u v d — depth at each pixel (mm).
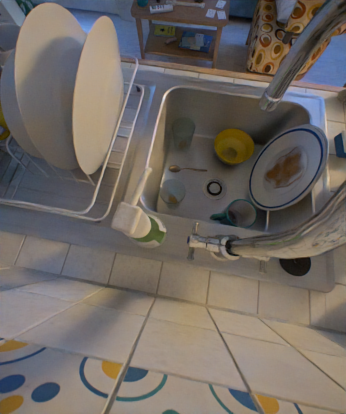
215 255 340
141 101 435
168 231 361
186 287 336
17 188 373
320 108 445
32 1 1880
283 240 130
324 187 387
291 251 125
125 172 403
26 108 206
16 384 102
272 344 219
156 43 1554
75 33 254
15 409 88
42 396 97
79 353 139
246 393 128
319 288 332
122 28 1811
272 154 518
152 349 161
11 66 242
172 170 584
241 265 344
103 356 140
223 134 572
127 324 200
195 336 202
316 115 440
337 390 152
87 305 232
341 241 95
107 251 353
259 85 468
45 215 370
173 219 368
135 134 430
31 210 376
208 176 581
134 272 343
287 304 329
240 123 542
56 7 219
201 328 227
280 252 136
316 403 132
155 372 133
